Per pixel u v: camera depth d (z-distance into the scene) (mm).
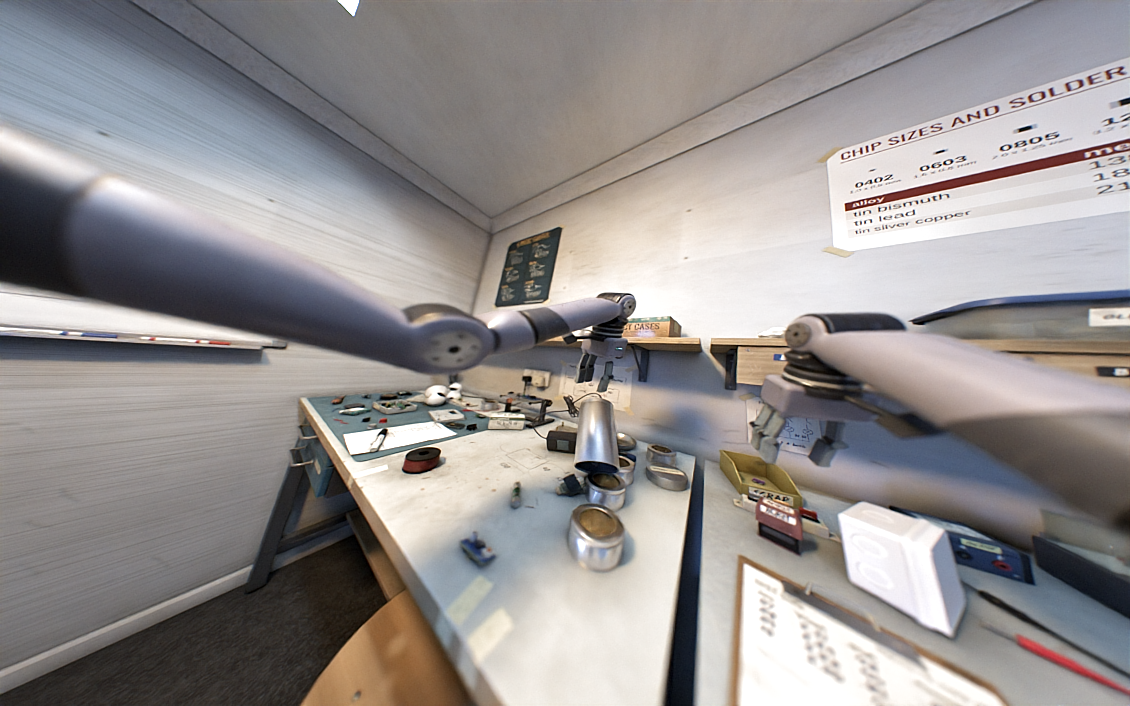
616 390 758
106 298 99
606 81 680
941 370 141
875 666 171
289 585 743
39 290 91
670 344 516
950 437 394
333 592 734
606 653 167
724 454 496
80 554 544
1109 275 351
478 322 217
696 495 573
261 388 755
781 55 594
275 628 630
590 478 367
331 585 754
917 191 483
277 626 635
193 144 640
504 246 1381
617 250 894
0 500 480
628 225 892
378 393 991
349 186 915
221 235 113
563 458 497
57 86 506
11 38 472
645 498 372
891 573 225
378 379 1023
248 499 743
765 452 291
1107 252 356
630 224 888
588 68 654
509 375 1078
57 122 507
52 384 514
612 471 398
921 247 463
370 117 850
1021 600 243
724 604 211
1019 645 198
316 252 847
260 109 730
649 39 586
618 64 640
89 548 552
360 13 585
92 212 87
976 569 281
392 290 1053
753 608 207
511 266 1286
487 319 253
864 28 537
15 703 472
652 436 663
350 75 722
